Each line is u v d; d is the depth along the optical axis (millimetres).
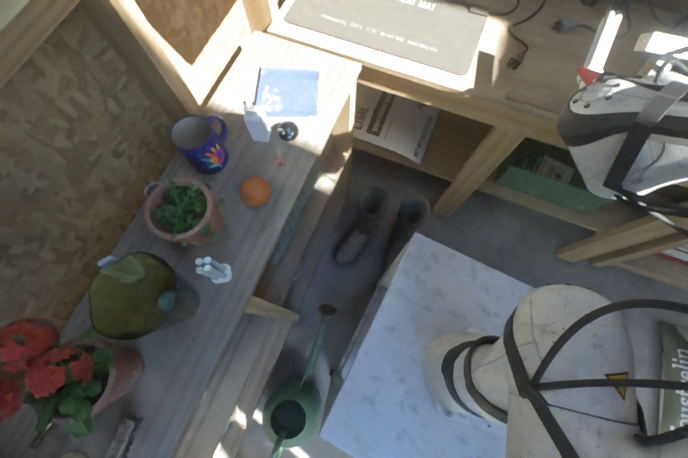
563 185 1214
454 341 613
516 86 827
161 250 648
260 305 771
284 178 699
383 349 664
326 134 734
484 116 896
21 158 514
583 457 274
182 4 698
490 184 1380
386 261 1523
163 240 655
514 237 1617
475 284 706
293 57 802
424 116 1424
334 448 1332
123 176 716
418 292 700
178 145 642
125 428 523
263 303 790
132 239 655
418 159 1398
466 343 548
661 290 1539
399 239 1483
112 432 549
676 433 235
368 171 1728
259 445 1334
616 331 310
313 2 909
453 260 722
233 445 1217
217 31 831
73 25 515
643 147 407
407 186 1701
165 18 671
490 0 920
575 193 1239
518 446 316
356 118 1388
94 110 599
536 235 1621
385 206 1338
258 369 1298
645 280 1553
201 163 653
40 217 577
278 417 1362
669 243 1198
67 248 650
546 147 1432
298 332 1472
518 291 702
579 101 418
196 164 657
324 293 1527
